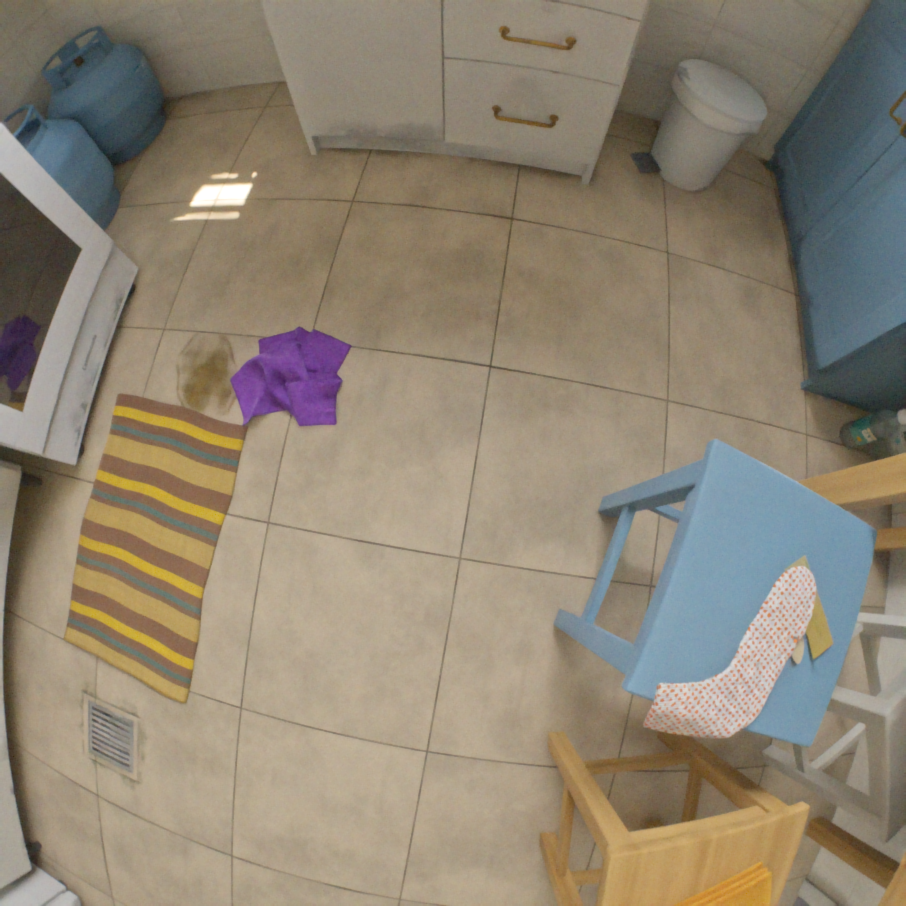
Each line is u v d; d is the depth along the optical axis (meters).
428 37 0.677
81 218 0.723
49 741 0.831
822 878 0.693
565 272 1.009
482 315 0.991
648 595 0.896
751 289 1.008
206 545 0.905
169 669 0.863
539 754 0.847
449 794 0.834
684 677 0.445
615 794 0.828
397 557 0.912
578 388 0.964
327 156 1.074
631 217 1.038
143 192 1.075
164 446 0.943
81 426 0.901
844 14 0.457
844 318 0.778
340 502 0.929
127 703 0.858
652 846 0.416
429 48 0.705
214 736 0.850
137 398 0.959
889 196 0.571
